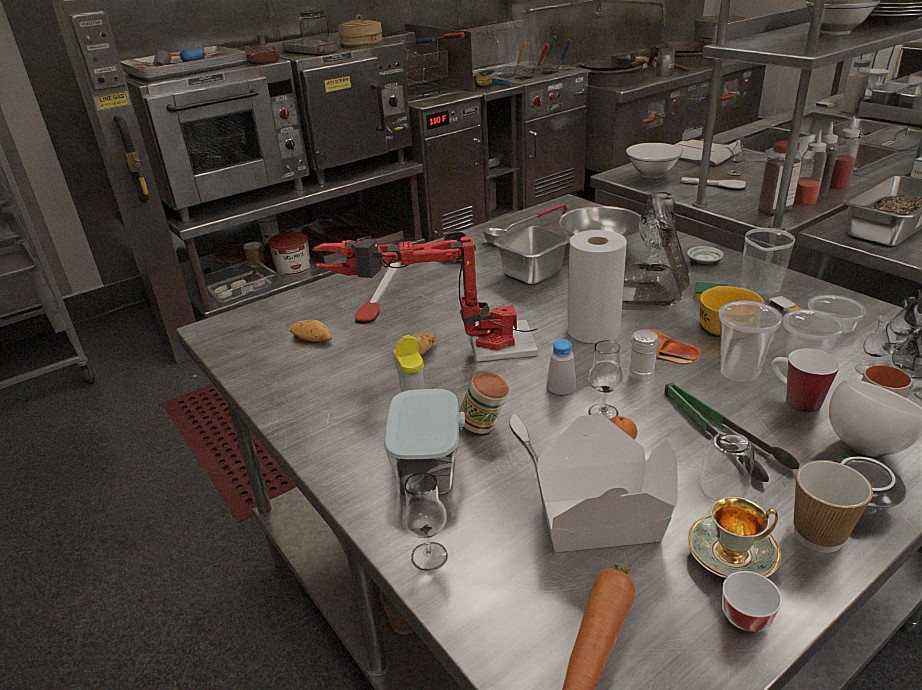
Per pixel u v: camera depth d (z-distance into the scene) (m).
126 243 3.714
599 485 1.195
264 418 1.455
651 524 1.079
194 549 2.307
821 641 0.971
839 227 2.005
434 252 1.486
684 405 1.388
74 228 3.538
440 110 3.620
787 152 1.904
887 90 2.955
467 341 1.669
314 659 1.936
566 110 4.152
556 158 4.248
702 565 1.040
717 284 1.789
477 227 2.266
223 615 2.078
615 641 0.938
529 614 1.014
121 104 2.732
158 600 2.138
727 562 1.059
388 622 1.743
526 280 1.887
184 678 1.909
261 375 1.595
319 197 3.392
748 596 0.999
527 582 1.062
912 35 1.999
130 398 3.081
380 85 3.363
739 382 1.465
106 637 2.036
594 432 1.163
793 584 1.031
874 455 1.242
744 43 1.967
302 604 2.095
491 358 1.587
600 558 1.093
